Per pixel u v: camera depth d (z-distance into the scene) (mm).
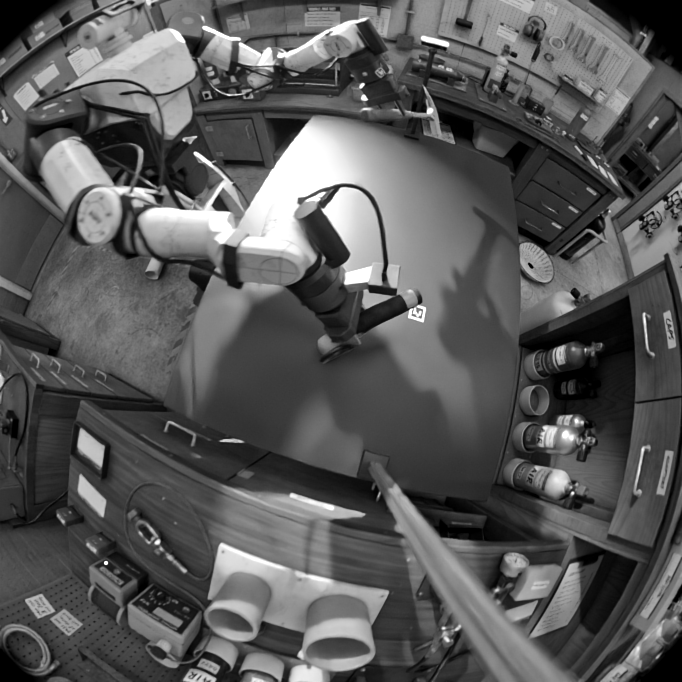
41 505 455
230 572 395
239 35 908
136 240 263
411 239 690
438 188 743
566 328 750
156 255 284
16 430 439
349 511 566
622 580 262
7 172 682
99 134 264
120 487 438
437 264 672
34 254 1480
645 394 329
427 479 550
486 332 630
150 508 432
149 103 263
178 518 430
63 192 191
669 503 164
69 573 329
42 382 545
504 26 479
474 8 442
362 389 598
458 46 778
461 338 626
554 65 553
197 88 1117
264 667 285
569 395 884
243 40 960
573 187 994
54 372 709
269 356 614
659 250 1126
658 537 148
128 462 454
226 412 584
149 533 416
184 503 440
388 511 611
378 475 435
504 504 765
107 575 293
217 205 700
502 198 747
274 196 727
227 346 620
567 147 796
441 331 629
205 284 1199
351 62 347
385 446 569
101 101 185
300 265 299
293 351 617
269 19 785
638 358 373
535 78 738
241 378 602
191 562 406
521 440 871
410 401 591
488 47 685
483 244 693
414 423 580
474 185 755
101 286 1549
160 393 1374
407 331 629
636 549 189
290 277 315
